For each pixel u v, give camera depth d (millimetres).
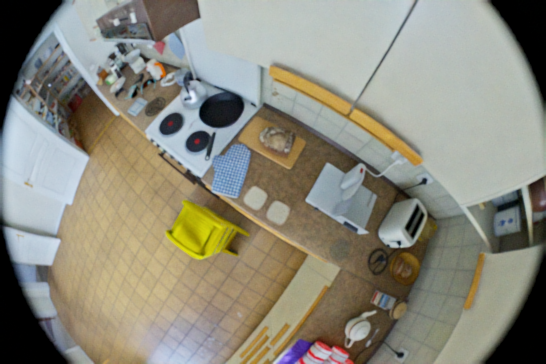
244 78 849
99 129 1833
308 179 899
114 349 754
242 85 911
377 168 917
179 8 216
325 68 292
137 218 1528
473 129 160
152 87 1047
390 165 825
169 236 818
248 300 1401
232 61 767
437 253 702
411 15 108
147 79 1080
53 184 963
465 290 344
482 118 130
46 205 901
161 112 971
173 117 948
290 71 346
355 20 172
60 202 1232
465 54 88
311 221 832
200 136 917
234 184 834
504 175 132
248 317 1337
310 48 267
